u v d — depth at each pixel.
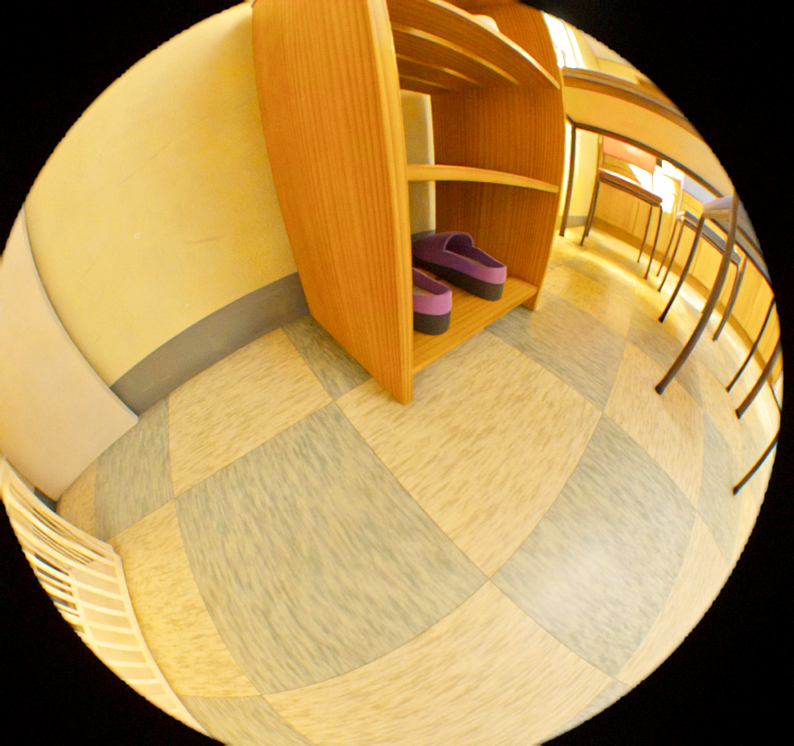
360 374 0.379
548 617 0.123
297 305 0.500
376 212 0.163
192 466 0.281
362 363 0.383
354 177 0.155
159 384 0.372
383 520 0.231
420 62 0.138
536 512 0.210
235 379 0.400
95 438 0.265
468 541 0.205
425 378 0.361
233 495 0.254
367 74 0.071
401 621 0.154
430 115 0.348
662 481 0.172
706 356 0.297
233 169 0.253
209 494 0.253
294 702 0.069
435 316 0.306
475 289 0.390
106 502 0.211
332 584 0.185
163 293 0.300
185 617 0.124
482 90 0.207
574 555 0.163
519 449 0.267
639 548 0.130
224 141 0.207
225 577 0.179
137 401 0.346
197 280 0.334
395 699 0.082
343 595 0.176
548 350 0.378
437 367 0.374
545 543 0.184
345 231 0.215
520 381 0.339
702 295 0.674
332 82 0.090
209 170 0.228
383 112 0.093
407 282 0.202
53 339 0.130
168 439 0.315
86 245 0.135
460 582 0.176
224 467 0.282
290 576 0.189
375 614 0.161
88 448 0.252
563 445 0.258
